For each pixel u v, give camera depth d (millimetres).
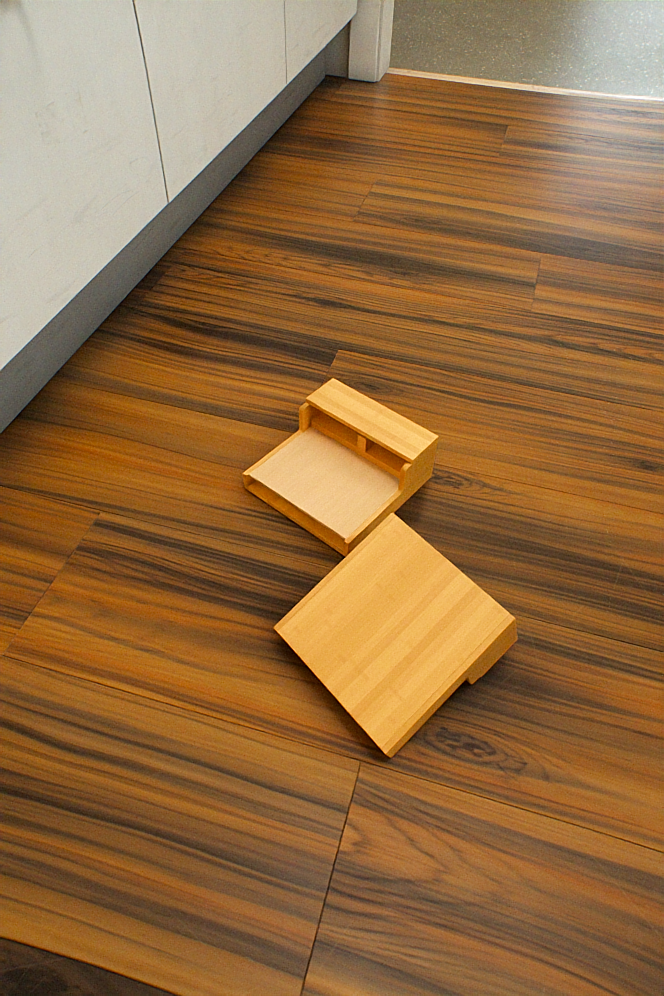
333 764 508
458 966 429
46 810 480
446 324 892
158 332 859
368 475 675
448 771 507
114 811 481
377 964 428
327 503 648
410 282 957
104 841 468
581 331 891
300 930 438
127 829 474
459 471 714
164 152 794
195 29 804
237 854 465
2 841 467
